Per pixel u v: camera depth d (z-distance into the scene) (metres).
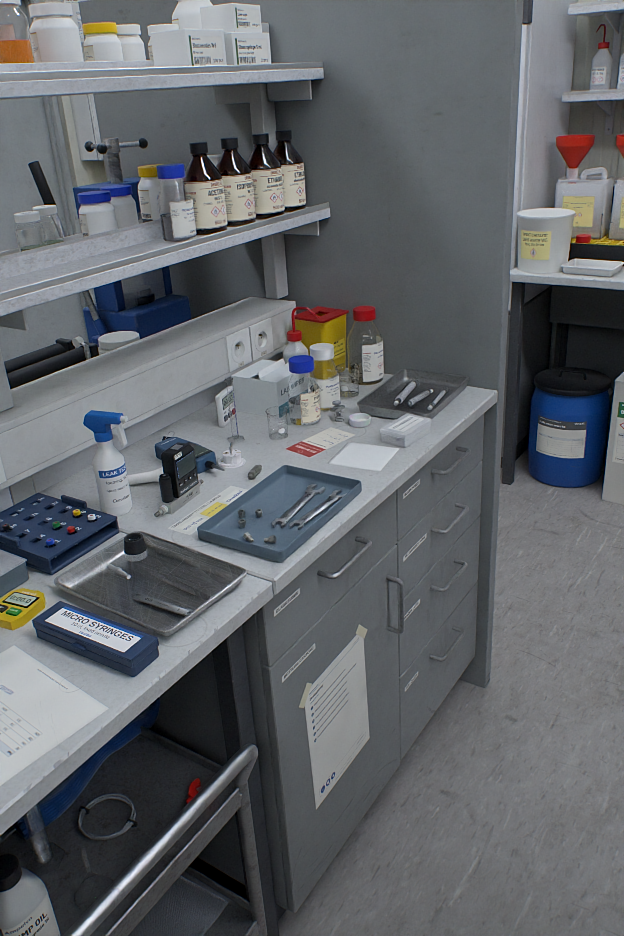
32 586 1.230
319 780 1.542
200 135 2.048
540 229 2.820
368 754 1.722
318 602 1.399
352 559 1.401
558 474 3.281
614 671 2.292
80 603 1.181
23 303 1.255
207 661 1.392
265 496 1.446
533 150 2.985
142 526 1.379
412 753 2.060
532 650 2.396
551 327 3.609
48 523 1.343
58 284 1.305
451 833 1.836
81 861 1.236
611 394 3.517
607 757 2.009
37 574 1.260
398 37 1.672
